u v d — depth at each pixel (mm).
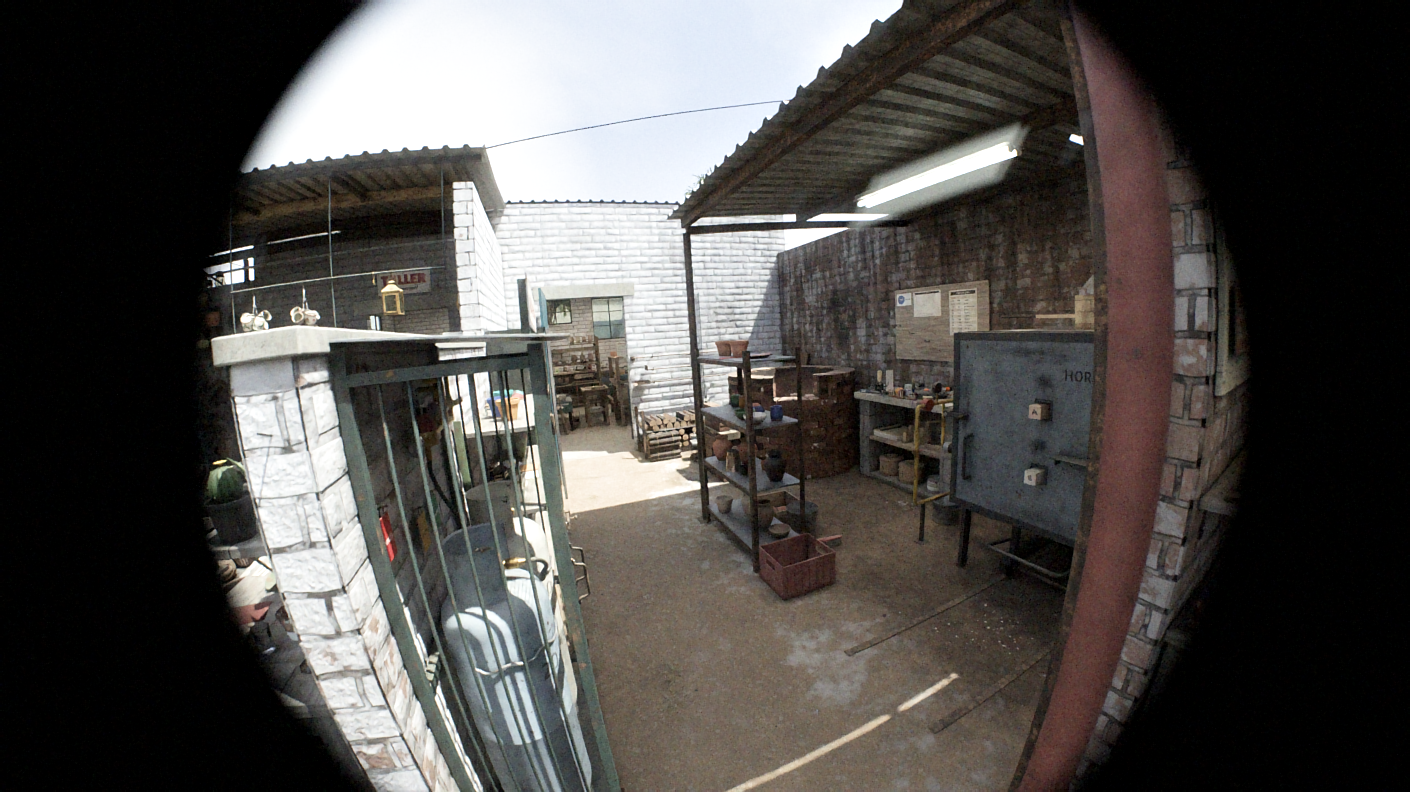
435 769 812
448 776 863
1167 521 783
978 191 3259
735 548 3111
